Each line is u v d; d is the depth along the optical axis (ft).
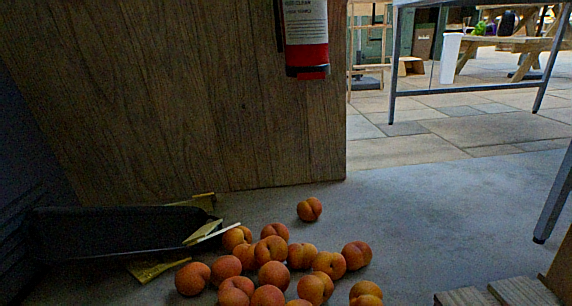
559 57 17.139
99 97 3.347
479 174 4.456
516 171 4.501
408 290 2.570
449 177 4.404
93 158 3.666
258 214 3.704
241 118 3.741
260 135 3.893
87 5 2.930
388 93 9.877
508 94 9.133
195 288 2.492
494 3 5.823
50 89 3.226
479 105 8.075
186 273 2.481
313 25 2.893
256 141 3.924
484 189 4.056
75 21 2.975
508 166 4.663
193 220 3.477
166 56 3.263
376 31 15.968
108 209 3.019
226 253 3.078
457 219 3.465
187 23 3.147
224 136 3.816
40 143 2.815
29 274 2.518
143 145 3.694
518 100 8.428
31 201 2.631
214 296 2.586
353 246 2.717
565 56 17.382
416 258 2.916
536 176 4.337
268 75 3.545
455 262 2.849
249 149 3.962
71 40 3.046
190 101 3.536
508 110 7.535
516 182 4.199
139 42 3.156
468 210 3.621
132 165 3.794
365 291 2.243
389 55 16.710
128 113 3.482
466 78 11.918
